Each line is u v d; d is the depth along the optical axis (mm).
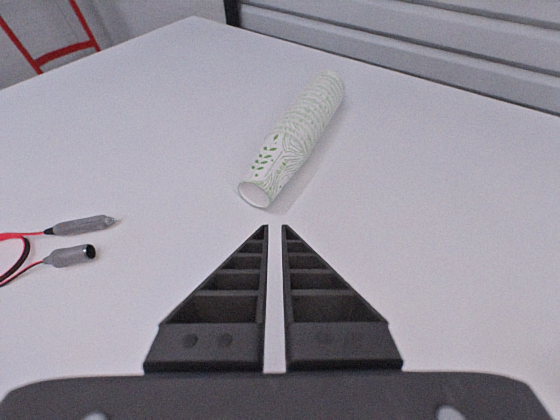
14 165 429
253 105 555
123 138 478
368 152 468
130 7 1280
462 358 269
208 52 713
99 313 289
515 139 500
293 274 108
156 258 331
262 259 117
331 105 461
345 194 405
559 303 306
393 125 520
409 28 689
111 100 555
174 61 675
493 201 402
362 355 72
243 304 97
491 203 400
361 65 684
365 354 72
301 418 52
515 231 368
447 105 571
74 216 369
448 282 320
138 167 432
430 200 401
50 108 532
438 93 602
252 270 109
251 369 73
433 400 56
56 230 334
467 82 703
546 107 651
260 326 81
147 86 594
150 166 434
